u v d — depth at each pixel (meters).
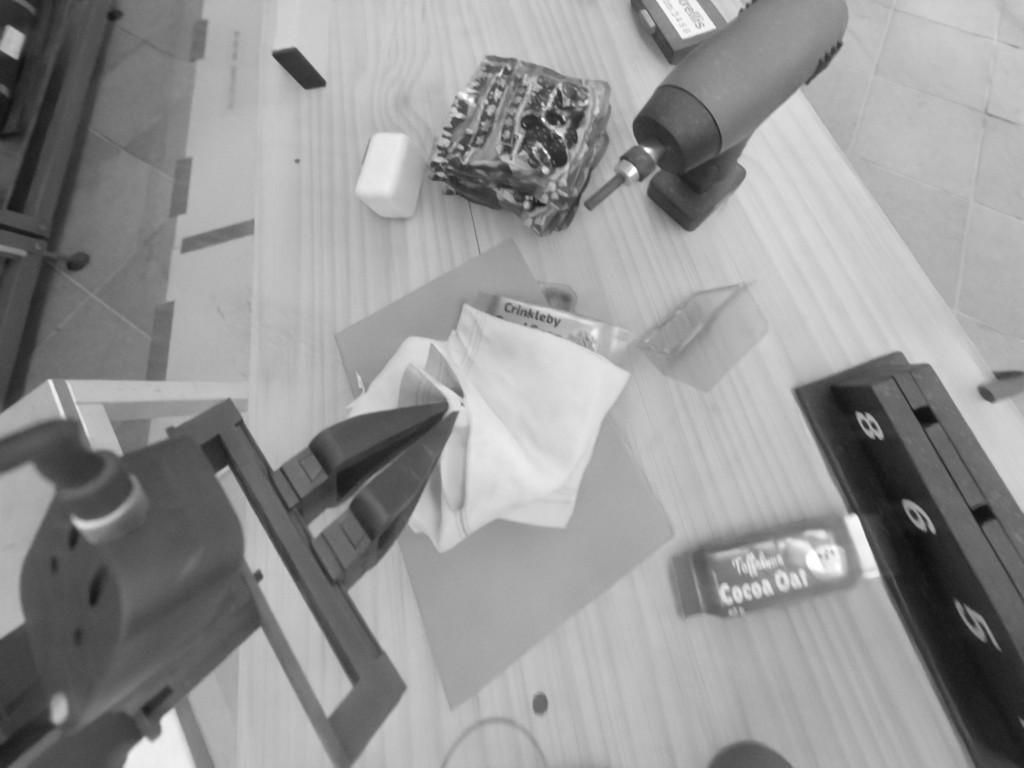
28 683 0.135
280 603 0.276
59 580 0.110
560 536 0.284
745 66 0.210
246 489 0.209
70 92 1.271
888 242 0.372
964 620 0.245
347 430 0.215
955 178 1.225
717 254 0.371
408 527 0.289
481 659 0.259
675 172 0.225
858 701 0.250
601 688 0.255
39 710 0.137
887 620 0.265
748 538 0.274
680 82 0.213
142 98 1.429
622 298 0.356
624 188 0.401
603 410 0.300
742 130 0.217
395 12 0.512
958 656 0.252
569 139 0.340
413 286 0.365
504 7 0.511
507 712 0.252
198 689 0.362
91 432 0.445
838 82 1.386
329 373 0.336
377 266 0.374
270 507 0.189
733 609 0.254
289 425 0.321
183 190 1.266
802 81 0.233
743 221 0.383
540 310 0.330
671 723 0.248
